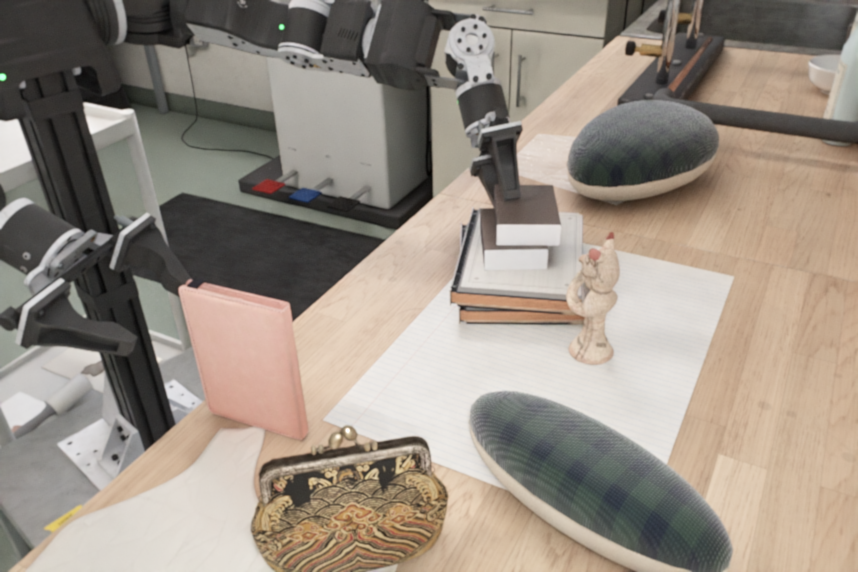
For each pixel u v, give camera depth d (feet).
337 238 9.173
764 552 1.876
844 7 6.316
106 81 3.023
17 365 6.592
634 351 2.542
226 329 2.084
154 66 12.531
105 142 5.311
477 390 2.396
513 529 1.948
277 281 8.394
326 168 9.520
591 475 1.793
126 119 5.423
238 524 1.981
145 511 2.026
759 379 2.413
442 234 3.250
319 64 3.145
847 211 3.328
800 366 2.462
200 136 12.105
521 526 1.955
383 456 1.704
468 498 2.036
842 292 2.809
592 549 1.842
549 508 1.864
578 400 2.346
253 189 9.343
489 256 2.707
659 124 3.405
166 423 4.062
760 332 2.618
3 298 8.295
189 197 10.208
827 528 1.932
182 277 2.273
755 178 3.628
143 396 3.848
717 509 1.988
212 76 12.282
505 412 1.988
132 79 13.212
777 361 2.486
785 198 3.447
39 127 2.996
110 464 3.994
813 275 2.909
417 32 2.973
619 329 2.647
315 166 9.591
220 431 2.270
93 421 4.359
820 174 3.644
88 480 3.984
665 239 3.166
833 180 3.586
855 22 4.001
